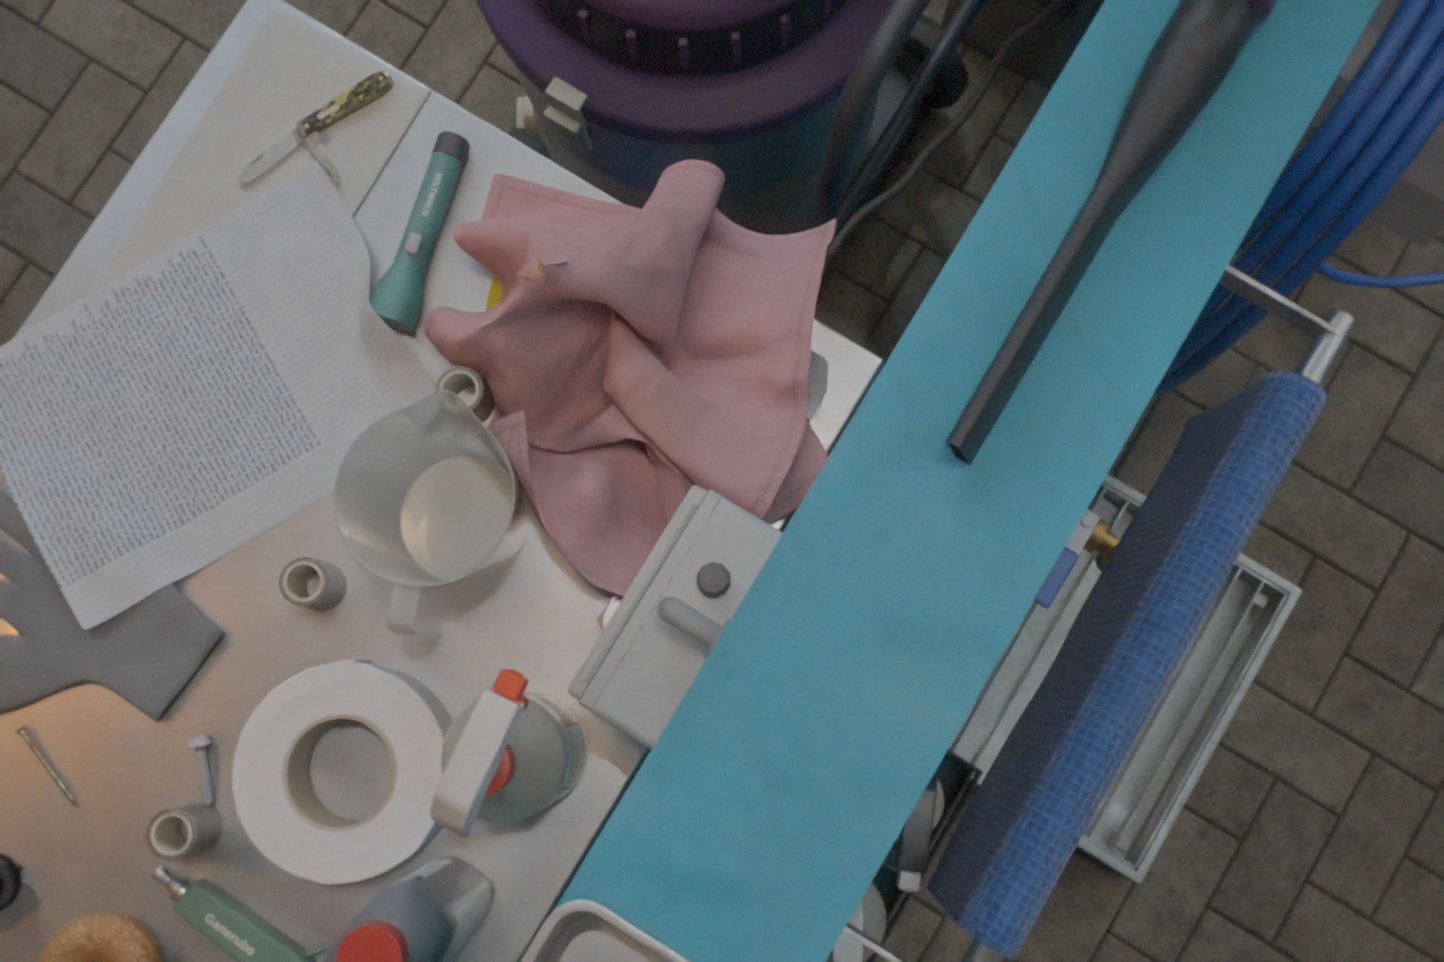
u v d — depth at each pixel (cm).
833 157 119.5
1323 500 201.7
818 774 78.3
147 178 114.0
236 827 107.1
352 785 107.6
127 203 113.7
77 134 208.5
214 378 111.5
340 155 114.1
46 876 106.6
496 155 114.4
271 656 108.9
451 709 108.4
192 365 111.6
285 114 114.5
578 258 101.3
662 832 77.9
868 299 205.5
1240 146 83.3
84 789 107.5
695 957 77.0
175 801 107.4
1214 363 204.3
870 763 78.4
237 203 113.5
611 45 131.2
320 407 111.5
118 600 108.4
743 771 78.3
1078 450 80.8
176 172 113.8
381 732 102.8
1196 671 197.1
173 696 107.4
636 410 104.8
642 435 105.2
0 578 109.6
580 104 135.1
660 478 107.4
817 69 135.8
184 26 210.8
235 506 110.4
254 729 102.8
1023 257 82.4
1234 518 87.2
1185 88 79.2
